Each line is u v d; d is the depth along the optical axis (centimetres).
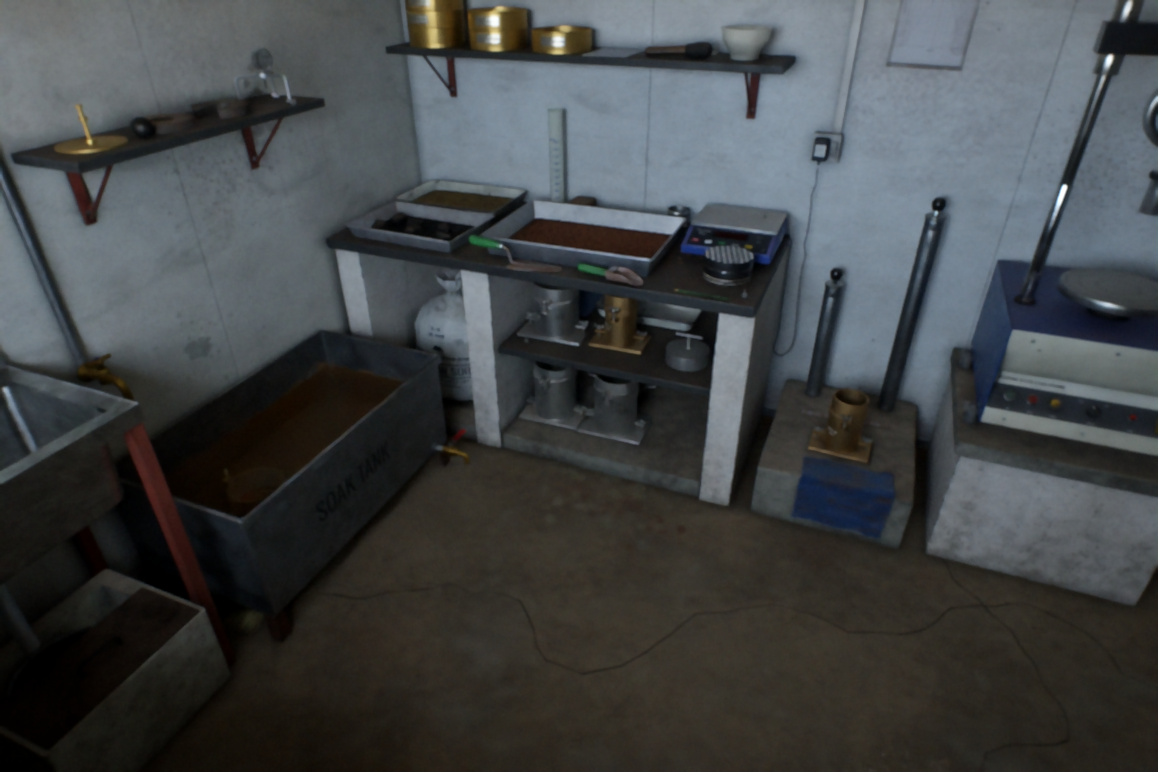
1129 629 204.3
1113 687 188.6
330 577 223.4
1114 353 182.7
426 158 300.9
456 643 202.0
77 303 181.7
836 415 235.4
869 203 241.7
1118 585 209.4
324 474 204.7
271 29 219.8
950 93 217.5
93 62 173.6
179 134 175.6
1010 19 203.3
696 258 237.8
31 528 142.5
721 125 248.0
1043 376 199.7
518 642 202.2
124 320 194.4
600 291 222.8
